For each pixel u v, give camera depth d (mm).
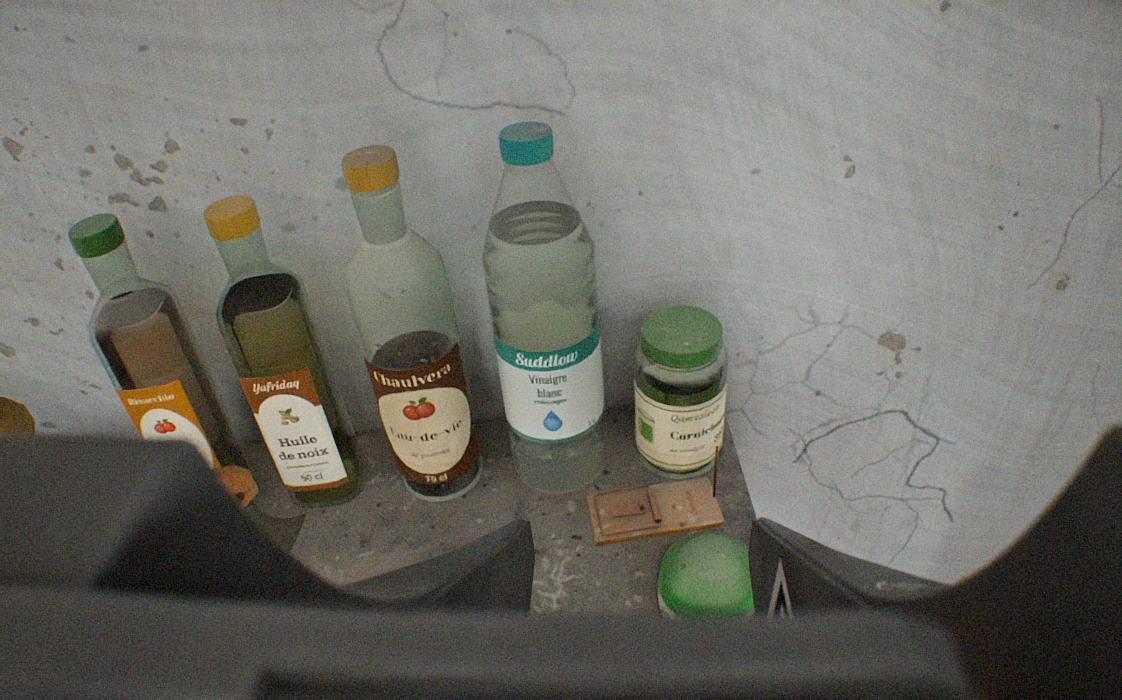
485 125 542
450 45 505
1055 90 543
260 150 540
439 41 503
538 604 552
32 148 523
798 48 518
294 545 607
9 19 467
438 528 612
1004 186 593
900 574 92
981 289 656
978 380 724
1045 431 778
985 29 513
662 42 512
